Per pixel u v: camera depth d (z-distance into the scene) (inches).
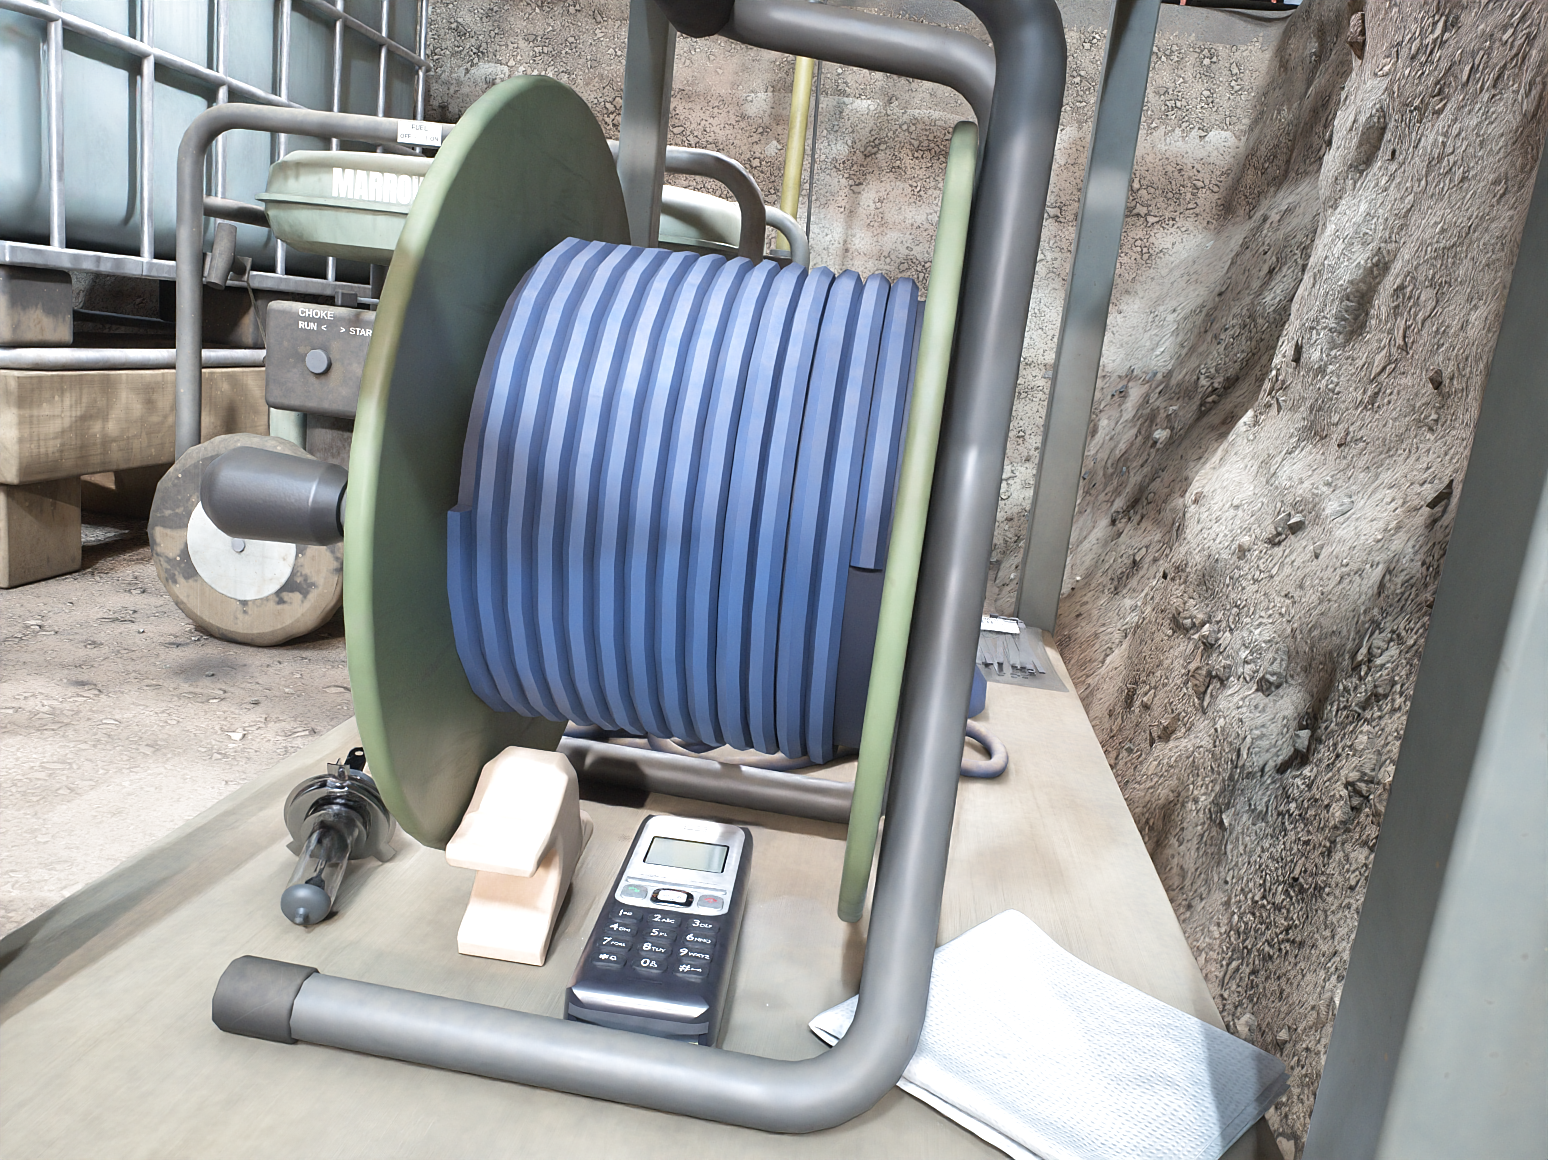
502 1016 13.63
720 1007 14.43
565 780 16.09
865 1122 13.70
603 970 14.46
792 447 13.32
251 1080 13.20
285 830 19.28
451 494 13.73
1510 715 8.33
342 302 52.45
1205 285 98.37
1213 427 62.91
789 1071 13.26
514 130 14.00
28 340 56.26
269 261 78.19
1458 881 8.62
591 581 13.86
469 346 13.61
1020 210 13.01
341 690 49.63
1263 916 24.63
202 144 52.22
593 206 17.57
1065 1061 15.07
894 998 13.04
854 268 110.57
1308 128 79.42
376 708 12.60
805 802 21.91
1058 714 30.81
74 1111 12.40
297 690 49.00
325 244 54.47
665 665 14.16
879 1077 13.00
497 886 16.42
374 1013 13.56
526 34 117.37
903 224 111.76
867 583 13.54
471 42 117.68
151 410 65.33
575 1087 13.33
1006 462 103.84
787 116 114.39
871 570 13.49
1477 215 25.97
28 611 55.54
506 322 14.38
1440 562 23.01
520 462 13.55
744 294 14.33
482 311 13.84
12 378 55.22
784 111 114.40
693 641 13.87
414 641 13.28
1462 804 8.59
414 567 12.98
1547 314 8.34
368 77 85.62
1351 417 31.49
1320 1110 10.30
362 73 84.69
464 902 17.64
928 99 112.10
